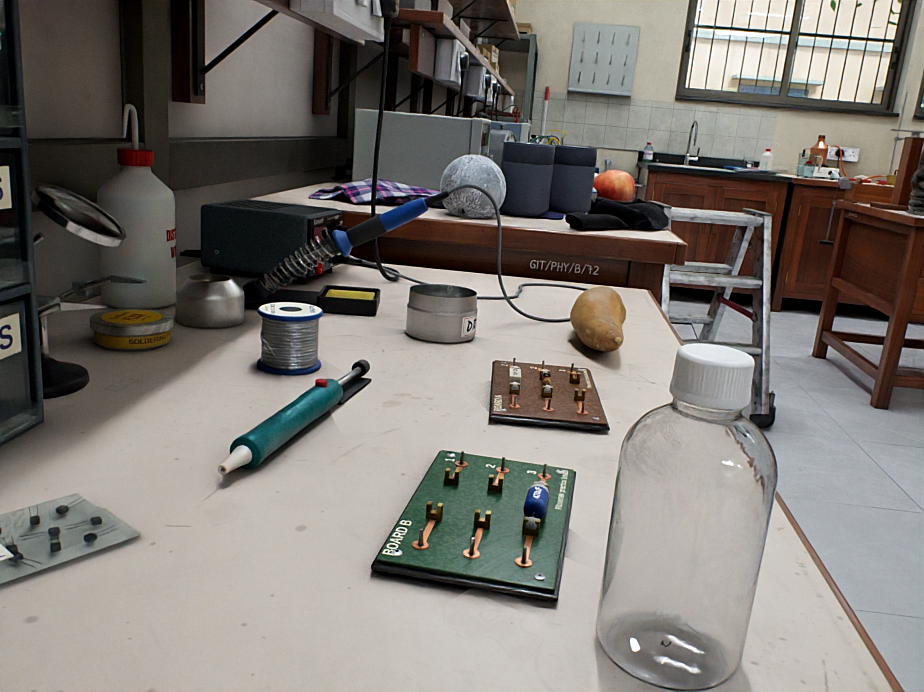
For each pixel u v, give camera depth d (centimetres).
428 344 80.0
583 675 32.8
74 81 84.8
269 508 44.3
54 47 80.8
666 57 550.8
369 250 129.0
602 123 565.2
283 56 148.3
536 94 564.2
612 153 570.5
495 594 38.0
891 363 332.5
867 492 251.7
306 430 55.6
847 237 397.6
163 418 55.5
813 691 33.0
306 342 67.2
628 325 95.8
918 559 211.6
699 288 528.3
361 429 56.6
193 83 106.8
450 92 376.6
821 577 42.1
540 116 567.8
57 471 46.4
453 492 46.3
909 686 159.7
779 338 451.9
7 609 33.8
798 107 549.0
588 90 555.2
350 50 185.9
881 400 336.9
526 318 94.8
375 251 105.1
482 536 41.6
